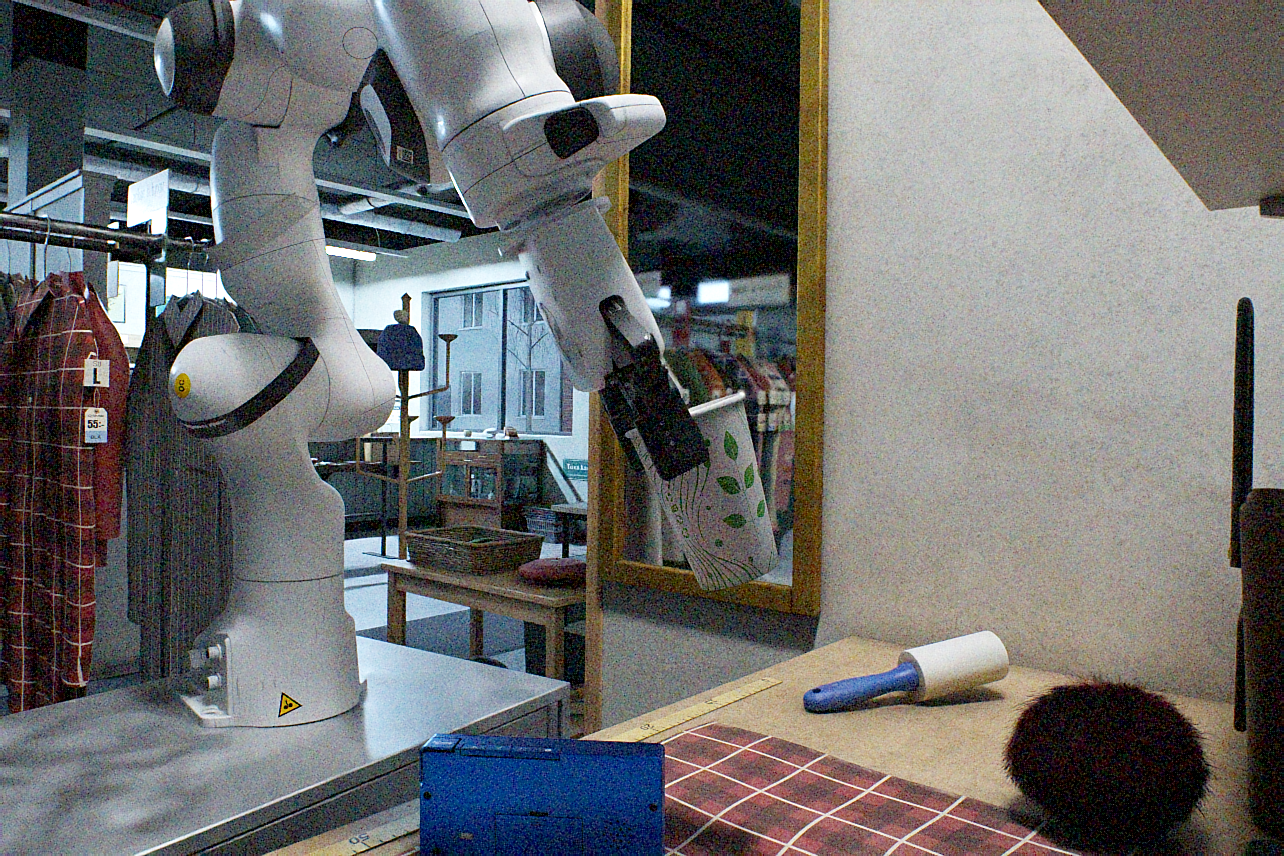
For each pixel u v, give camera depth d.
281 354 0.865
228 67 0.824
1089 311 0.999
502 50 0.500
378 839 0.592
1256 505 0.826
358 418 0.955
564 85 0.526
